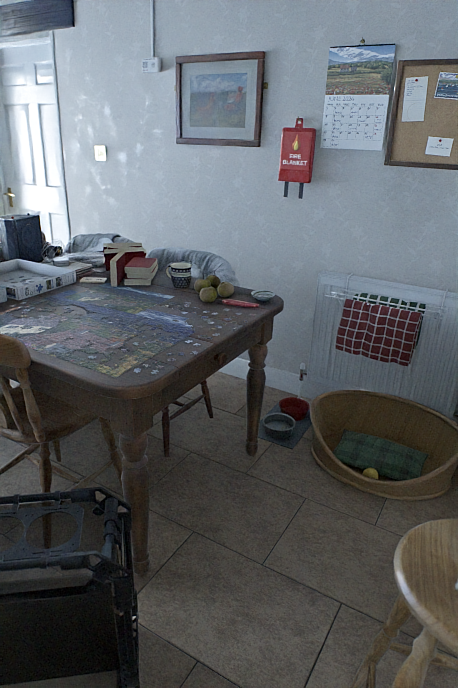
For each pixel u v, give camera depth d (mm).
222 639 1390
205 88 2438
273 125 2333
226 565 1638
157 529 1780
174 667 1309
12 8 2909
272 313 1819
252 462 2170
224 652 1353
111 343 1469
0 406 1500
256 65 2266
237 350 1779
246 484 2031
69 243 2619
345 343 2142
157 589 1540
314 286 2502
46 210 3632
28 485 1977
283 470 2124
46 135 3385
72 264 2194
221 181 2581
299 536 1770
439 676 1301
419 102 1969
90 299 1848
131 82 2666
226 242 2690
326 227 2365
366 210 2239
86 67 2789
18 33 2958
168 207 2816
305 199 2374
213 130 2493
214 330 1599
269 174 2427
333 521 1845
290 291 2584
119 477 1914
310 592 1547
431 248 2146
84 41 2736
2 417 1534
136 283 2049
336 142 2197
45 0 2761
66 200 3225
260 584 1571
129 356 1387
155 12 2452
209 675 1292
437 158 2005
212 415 2493
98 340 1487
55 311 1722
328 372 2514
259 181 2468
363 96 2074
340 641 1393
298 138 2252
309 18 2089
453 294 2100
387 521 1852
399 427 2300
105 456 2176
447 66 1877
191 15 2360
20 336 1497
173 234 2861
